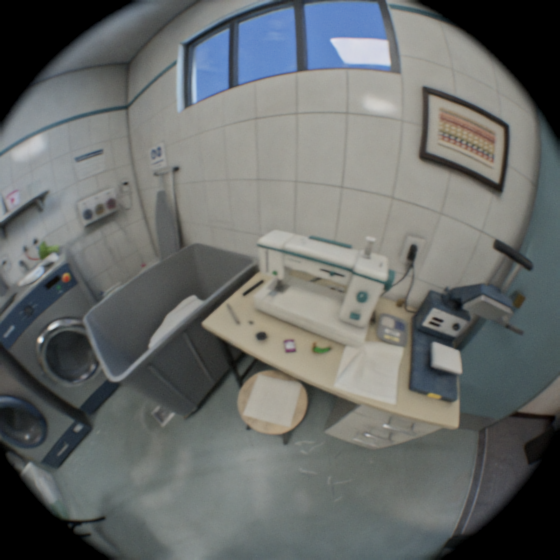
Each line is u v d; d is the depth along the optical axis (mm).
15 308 294
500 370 371
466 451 491
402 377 469
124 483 460
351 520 407
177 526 332
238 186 865
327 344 598
